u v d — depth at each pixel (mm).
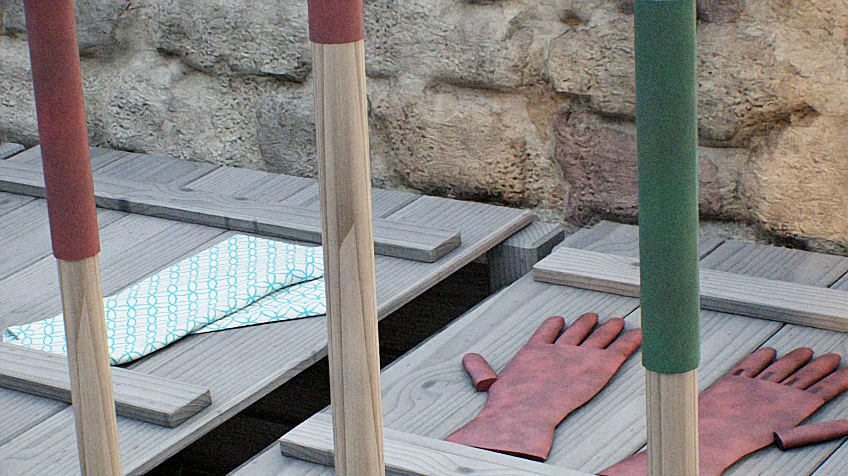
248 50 2796
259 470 1955
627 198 2532
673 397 1349
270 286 2324
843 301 2119
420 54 2635
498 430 1957
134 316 2306
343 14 1433
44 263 2505
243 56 2805
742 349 2083
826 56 2333
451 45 2594
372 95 2706
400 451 1921
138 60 2936
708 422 1920
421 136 2674
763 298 2147
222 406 2090
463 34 2573
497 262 2476
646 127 1296
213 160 2894
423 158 2688
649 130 1295
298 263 2359
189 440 2047
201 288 2349
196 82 2886
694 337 1340
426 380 2095
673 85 1282
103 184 2690
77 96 1606
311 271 2356
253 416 2868
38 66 1594
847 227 2364
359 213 1479
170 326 2265
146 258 2484
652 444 1367
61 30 1585
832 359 2015
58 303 2384
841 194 2358
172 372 2178
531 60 2546
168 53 2920
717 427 1910
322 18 1436
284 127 2796
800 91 2340
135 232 2568
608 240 2382
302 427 1988
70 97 1602
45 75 1593
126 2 2900
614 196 2542
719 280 2201
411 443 1933
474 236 2437
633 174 2514
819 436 1881
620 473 1858
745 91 2370
